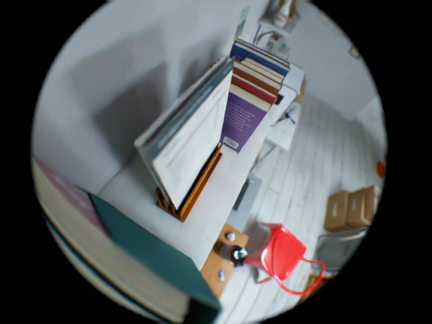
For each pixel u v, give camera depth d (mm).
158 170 173
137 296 94
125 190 396
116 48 224
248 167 495
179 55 385
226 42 602
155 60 320
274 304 1315
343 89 2754
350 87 2647
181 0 276
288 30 804
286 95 1189
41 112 167
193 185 375
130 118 352
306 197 1989
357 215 1422
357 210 1463
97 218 143
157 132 159
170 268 127
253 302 1314
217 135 380
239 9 525
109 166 371
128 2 190
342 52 2320
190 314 131
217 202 424
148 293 96
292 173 2139
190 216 394
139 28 239
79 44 169
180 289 102
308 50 2637
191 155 259
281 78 433
